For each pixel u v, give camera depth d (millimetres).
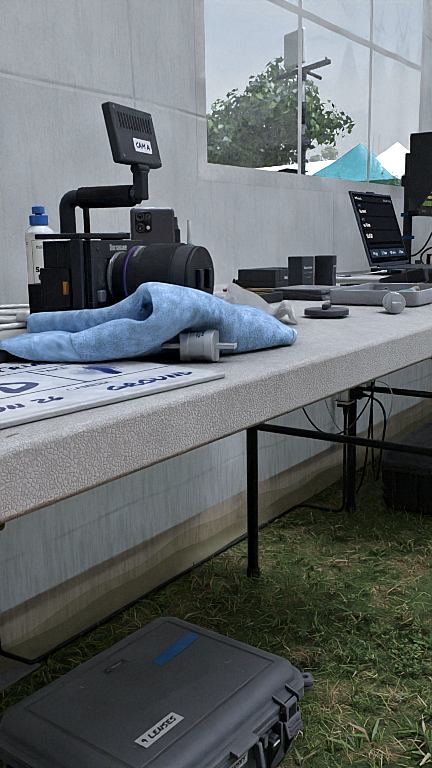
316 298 1327
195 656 1252
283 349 752
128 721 1086
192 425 550
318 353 722
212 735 1062
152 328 629
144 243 1245
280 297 1310
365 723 1337
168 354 718
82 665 1233
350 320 1005
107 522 1750
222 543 2130
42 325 751
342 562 2008
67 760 1020
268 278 1654
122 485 1781
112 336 636
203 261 846
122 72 1648
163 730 1063
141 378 577
